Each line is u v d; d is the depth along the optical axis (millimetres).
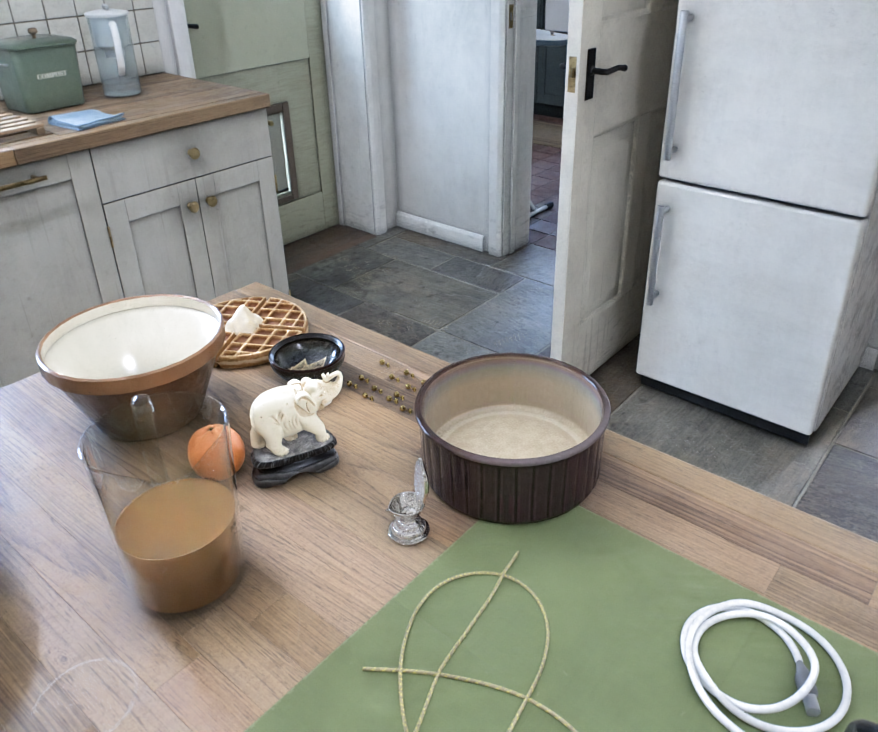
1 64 2176
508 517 720
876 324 2699
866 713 555
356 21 3481
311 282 3460
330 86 3731
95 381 766
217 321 900
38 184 2008
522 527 726
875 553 693
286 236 3820
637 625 626
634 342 2950
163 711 564
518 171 3584
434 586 664
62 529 732
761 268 2211
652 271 2375
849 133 1933
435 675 585
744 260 2234
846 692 564
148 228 2300
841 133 1945
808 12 1891
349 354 1014
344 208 4023
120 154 2158
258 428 758
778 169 2077
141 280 2323
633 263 2750
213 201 2405
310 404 770
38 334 2131
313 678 586
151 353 941
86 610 647
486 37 3291
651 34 2353
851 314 2246
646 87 2430
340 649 609
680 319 2444
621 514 741
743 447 2372
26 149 1941
